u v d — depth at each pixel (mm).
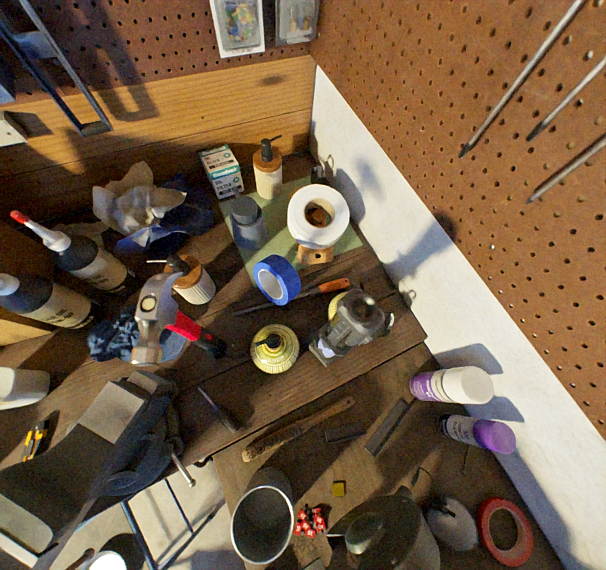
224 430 530
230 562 1156
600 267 273
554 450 440
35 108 481
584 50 226
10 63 422
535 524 542
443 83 349
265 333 543
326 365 561
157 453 474
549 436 439
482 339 492
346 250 720
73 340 569
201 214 670
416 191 468
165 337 587
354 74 498
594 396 327
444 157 390
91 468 372
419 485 550
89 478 365
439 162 401
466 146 317
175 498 1087
